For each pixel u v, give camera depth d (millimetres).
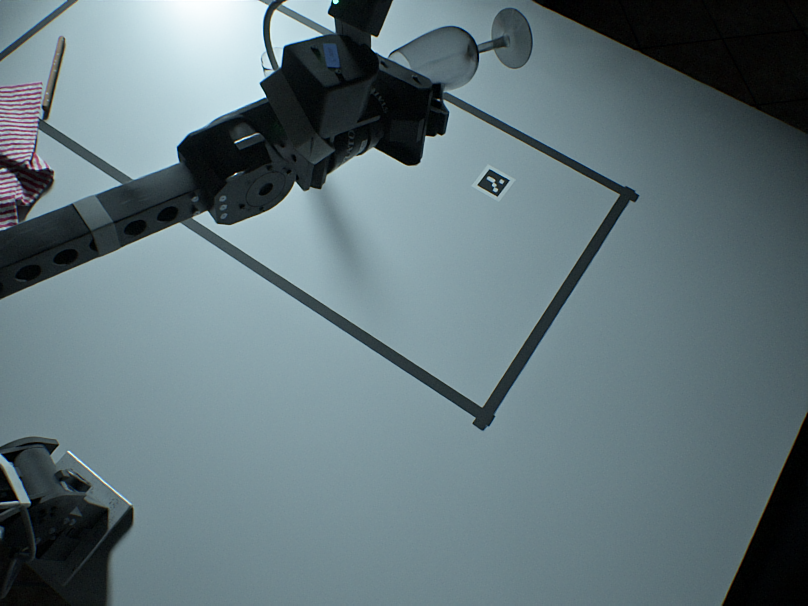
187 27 1249
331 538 856
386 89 603
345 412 928
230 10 1268
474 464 897
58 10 1269
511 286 1013
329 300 1003
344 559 845
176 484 885
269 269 1025
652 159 1116
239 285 1014
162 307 998
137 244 1045
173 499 877
